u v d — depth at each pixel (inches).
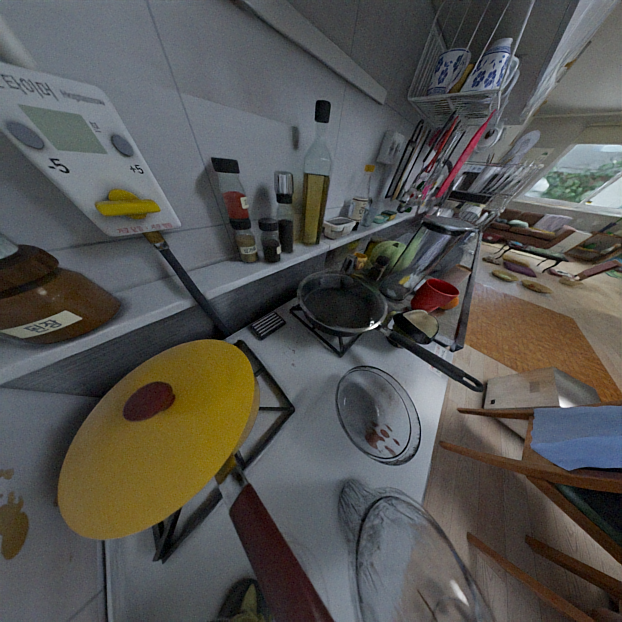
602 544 18.03
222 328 13.17
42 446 6.68
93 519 4.07
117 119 5.74
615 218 122.61
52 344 7.11
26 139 4.82
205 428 5.34
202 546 6.37
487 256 116.84
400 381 12.16
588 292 94.40
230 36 7.33
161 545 5.71
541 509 28.47
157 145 7.72
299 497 7.52
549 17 13.21
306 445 8.92
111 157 6.10
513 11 13.09
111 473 4.44
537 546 24.52
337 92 12.22
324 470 8.26
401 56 14.29
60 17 4.94
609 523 16.96
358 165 19.06
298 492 7.63
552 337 62.06
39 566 5.01
